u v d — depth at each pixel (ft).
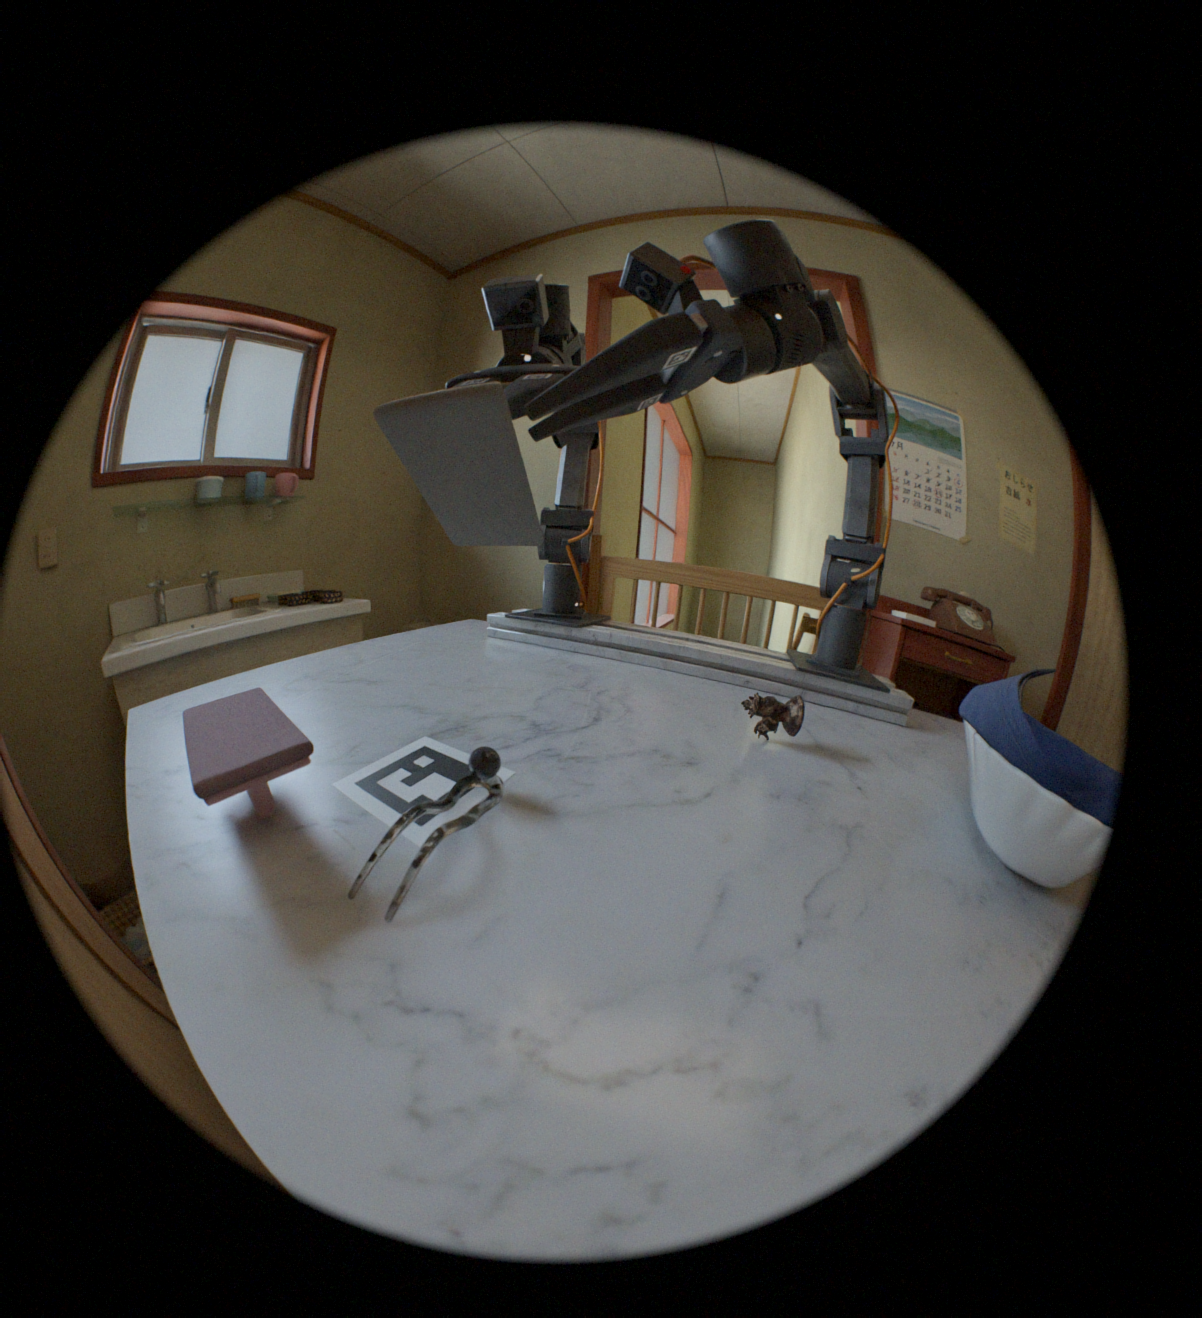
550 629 1.871
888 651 2.148
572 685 1.354
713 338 0.392
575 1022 0.293
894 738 1.017
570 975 0.353
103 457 0.954
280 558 3.011
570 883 0.499
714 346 0.415
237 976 0.242
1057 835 0.194
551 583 1.887
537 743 0.914
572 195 1.548
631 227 1.955
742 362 0.487
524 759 0.836
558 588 1.881
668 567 3.520
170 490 1.688
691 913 0.441
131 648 1.167
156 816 0.420
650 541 7.344
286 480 2.550
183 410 1.556
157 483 1.541
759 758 0.883
